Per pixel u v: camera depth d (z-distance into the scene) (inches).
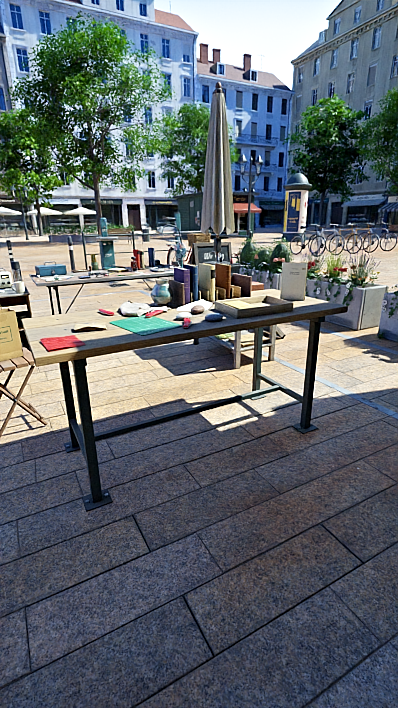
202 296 84.36
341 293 168.09
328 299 174.18
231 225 157.00
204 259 195.72
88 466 62.60
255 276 222.56
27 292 130.69
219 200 151.33
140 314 72.10
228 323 66.65
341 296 168.38
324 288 176.46
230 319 69.33
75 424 77.22
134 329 63.34
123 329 63.94
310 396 84.78
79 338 59.34
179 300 79.78
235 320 68.58
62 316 73.49
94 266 148.97
